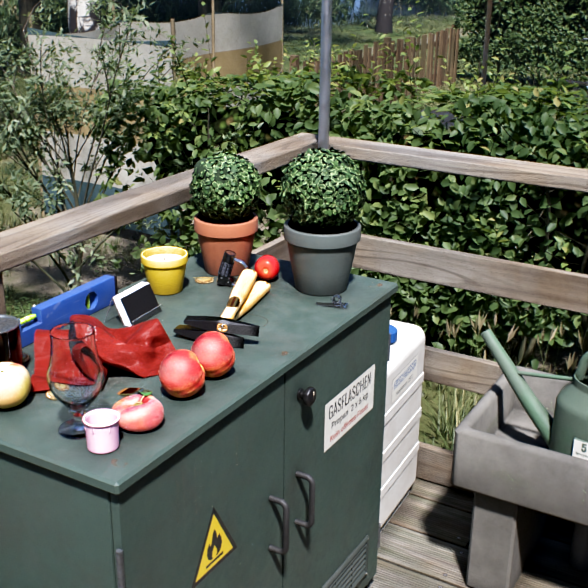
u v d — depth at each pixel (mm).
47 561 1320
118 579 1240
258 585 1606
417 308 4149
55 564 1313
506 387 2211
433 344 4235
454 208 3854
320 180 1694
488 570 2099
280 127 4230
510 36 12499
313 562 1795
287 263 1975
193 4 19240
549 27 12247
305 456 1671
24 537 1330
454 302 4105
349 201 1711
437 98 4232
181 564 1369
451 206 3873
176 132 4516
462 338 4121
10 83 4628
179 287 1797
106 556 1249
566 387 2010
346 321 1691
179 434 1295
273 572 1648
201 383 1381
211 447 1380
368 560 2061
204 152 4460
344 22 22567
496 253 3817
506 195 4102
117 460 1229
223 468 1423
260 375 1472
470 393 3997
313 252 1749
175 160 4738
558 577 2183
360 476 1922
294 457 1632
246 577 1560
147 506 1263
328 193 1693
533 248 4152
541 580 2170
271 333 1627
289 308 1737
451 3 27359
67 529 1274
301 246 1748
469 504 2457
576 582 2165
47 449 1252
